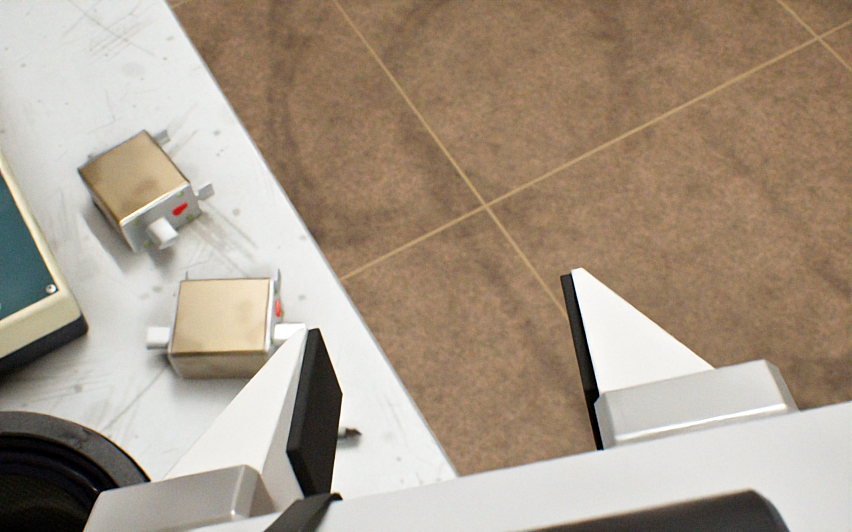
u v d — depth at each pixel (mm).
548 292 1444
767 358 1381
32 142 640
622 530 82
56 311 535
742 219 1491
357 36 1696
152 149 597
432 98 1625
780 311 1415
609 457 111
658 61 1645
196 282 551
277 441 149
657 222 1494
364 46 1685
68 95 658
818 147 1549
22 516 455
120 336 570
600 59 1652
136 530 128
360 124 1605
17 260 540
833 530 95
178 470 145
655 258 1464
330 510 115
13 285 532
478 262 1472
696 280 1444
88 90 660
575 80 1632
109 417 546
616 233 1488
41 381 558
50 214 613
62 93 659
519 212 1512
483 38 1683
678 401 124
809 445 105
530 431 1342
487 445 1334
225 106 649
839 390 1354
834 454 103
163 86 659
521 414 1354
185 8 1743
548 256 1473
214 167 625
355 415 541
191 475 135
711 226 1487
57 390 555
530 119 1597
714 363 1380
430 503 112
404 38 1690
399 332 1421
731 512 81
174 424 543
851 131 1562
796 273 1443
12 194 561
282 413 154
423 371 1390
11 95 660
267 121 1615
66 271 592
